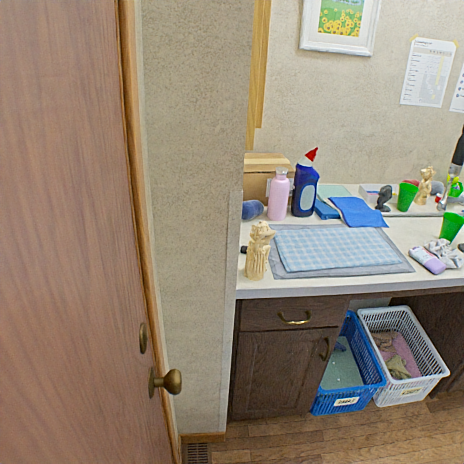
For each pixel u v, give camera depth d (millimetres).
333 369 1625
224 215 809
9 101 164
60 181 242
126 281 483
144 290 632
